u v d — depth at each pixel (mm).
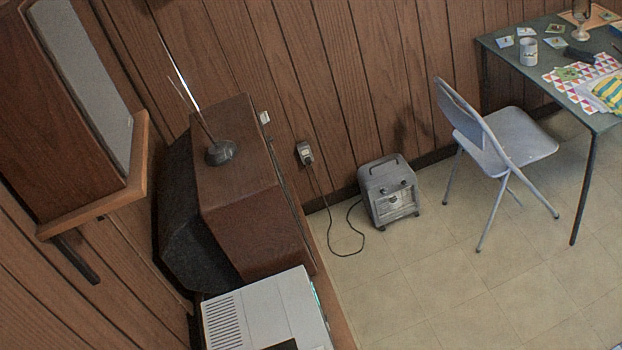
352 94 2103
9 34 527
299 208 1658
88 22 1436
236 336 1185
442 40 2045
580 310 1638
